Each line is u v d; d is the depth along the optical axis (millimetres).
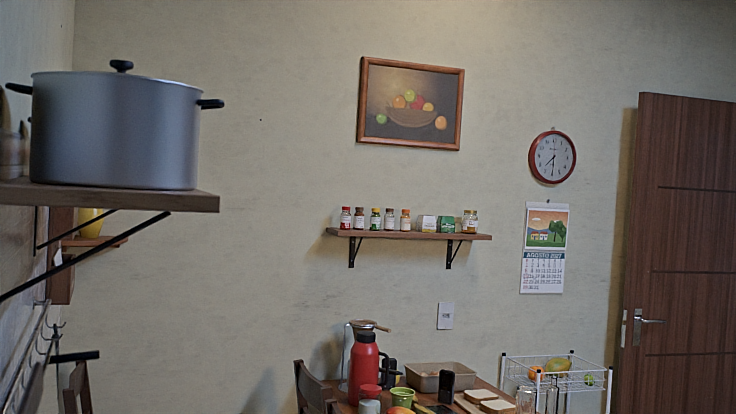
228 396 2793
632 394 3283
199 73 2687
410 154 3017
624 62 3390
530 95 3213
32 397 534
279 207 2825
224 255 2757
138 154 878
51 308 2036
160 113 893
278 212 2825
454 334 3139
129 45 2593
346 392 2749
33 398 540
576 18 3279
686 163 3315
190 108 939
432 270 3083
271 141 2800
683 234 3331
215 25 2699
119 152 867
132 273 2639
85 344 2594
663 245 3297
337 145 2898
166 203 837
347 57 2893
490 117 3145
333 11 2862
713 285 3405
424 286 3074
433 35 3025
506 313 3229
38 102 887
